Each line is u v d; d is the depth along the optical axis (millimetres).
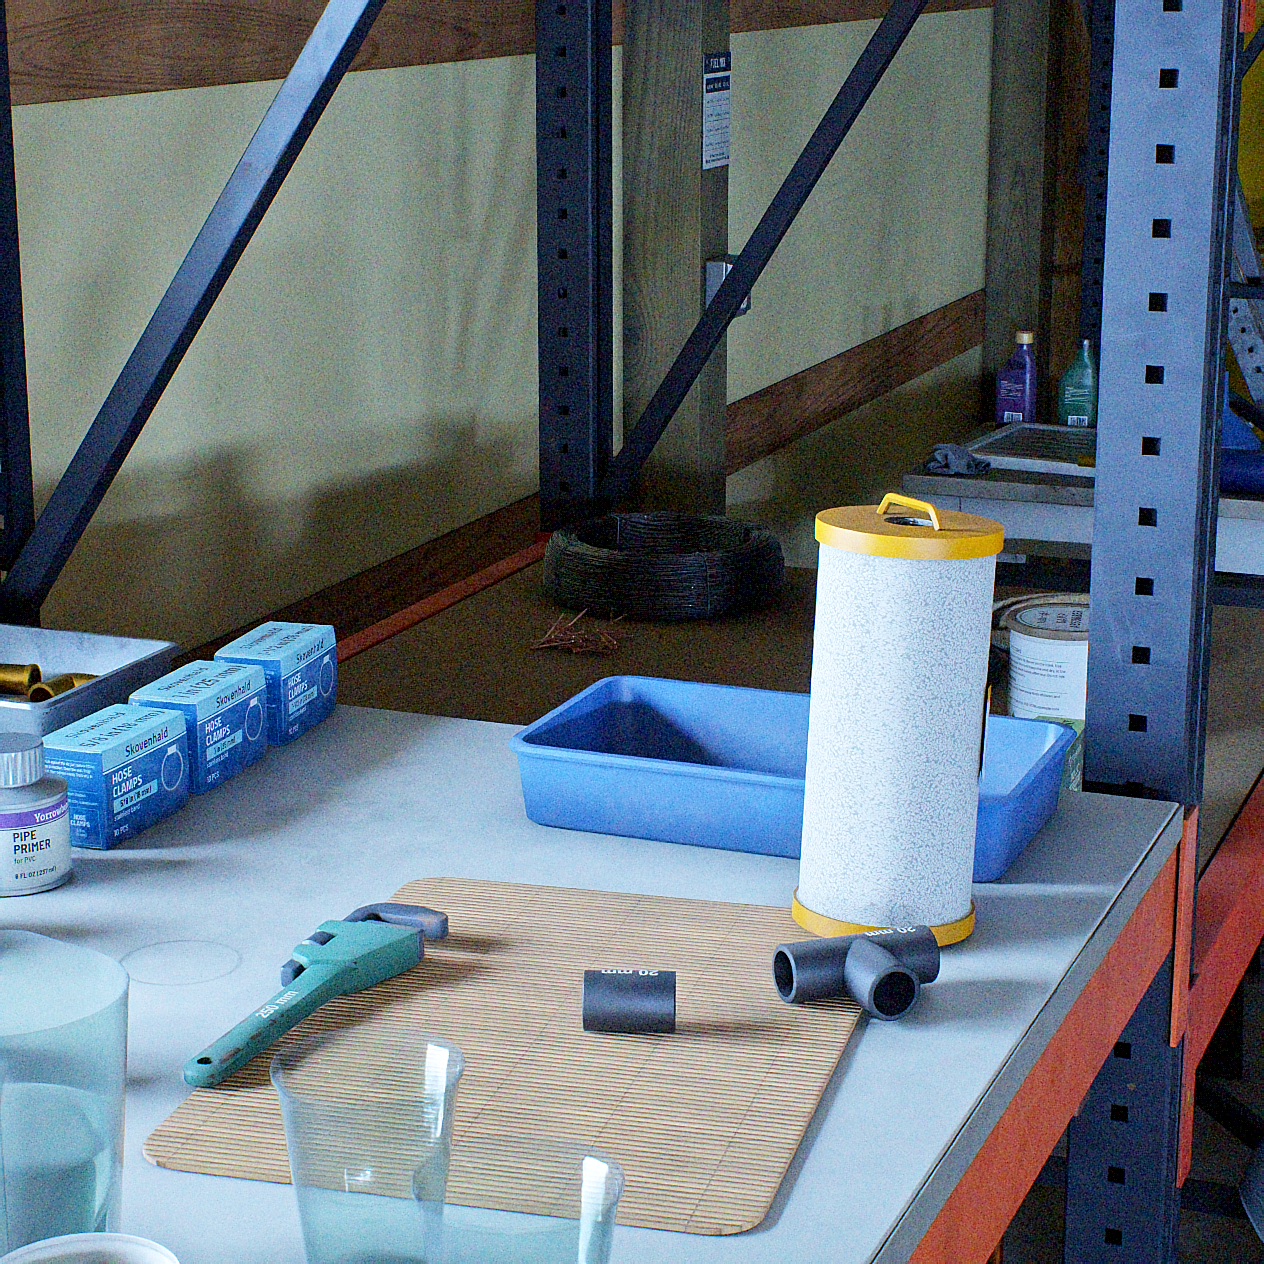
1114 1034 1807
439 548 4090
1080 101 7068
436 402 4044
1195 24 1830
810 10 5457
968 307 6795
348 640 3085
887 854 1620
